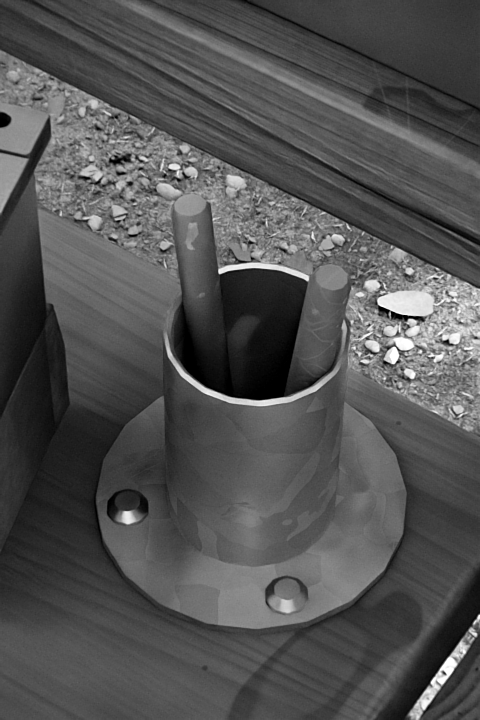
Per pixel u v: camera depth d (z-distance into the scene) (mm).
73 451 594
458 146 534
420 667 563
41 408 576
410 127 538
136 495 576
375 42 547
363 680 549
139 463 588
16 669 549
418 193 549
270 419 516
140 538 572
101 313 627
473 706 584
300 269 1884
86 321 625
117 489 582
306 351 509
